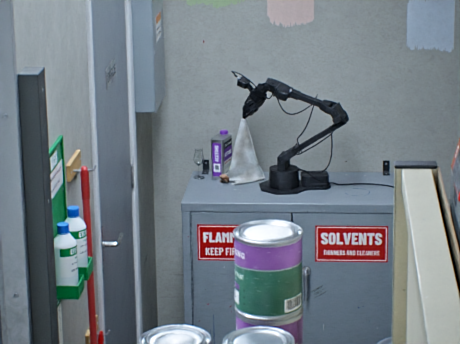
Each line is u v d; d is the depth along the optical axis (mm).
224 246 5742
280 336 2063
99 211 4711
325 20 5918
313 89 6003
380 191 5801
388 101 5990
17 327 3718
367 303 5757
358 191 5807
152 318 6173
